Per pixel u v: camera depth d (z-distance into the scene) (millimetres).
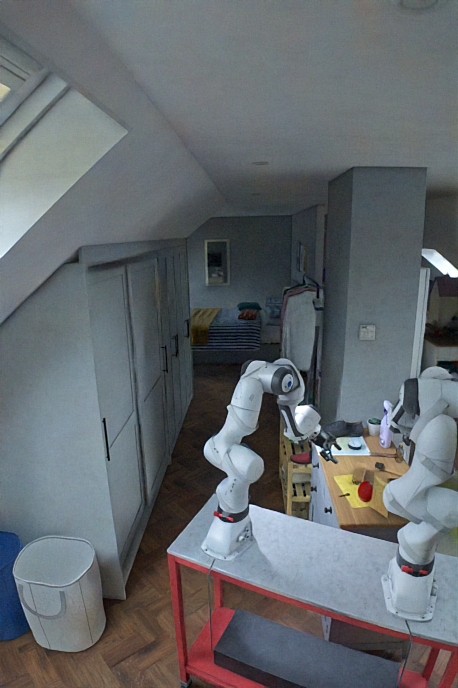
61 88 1011
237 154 1729
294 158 1844
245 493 1458
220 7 550
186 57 729
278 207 5546
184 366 4407
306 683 1444
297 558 1411
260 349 6196
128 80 818
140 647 1924
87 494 2040
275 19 588
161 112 1085
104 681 1735
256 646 1619
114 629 2026
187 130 1295
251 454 1394
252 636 1668
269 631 1689
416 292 2220
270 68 791
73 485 2033
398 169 2061
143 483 2845
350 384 2385
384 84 868
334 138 1434
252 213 7115
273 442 3968
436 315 5086
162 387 3332
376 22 585
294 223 7647
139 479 2771
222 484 1479
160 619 2094
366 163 1974
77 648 1870
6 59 843
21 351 1860
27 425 1961
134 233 2296
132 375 2599
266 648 1608
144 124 1084
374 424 2280
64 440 1967
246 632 1688
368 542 1469
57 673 1759
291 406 1623
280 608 2150
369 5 534
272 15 575
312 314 3726
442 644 1054
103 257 1975
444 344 4537
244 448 1430
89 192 1242
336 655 1555
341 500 1728
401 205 2107
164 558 2541
